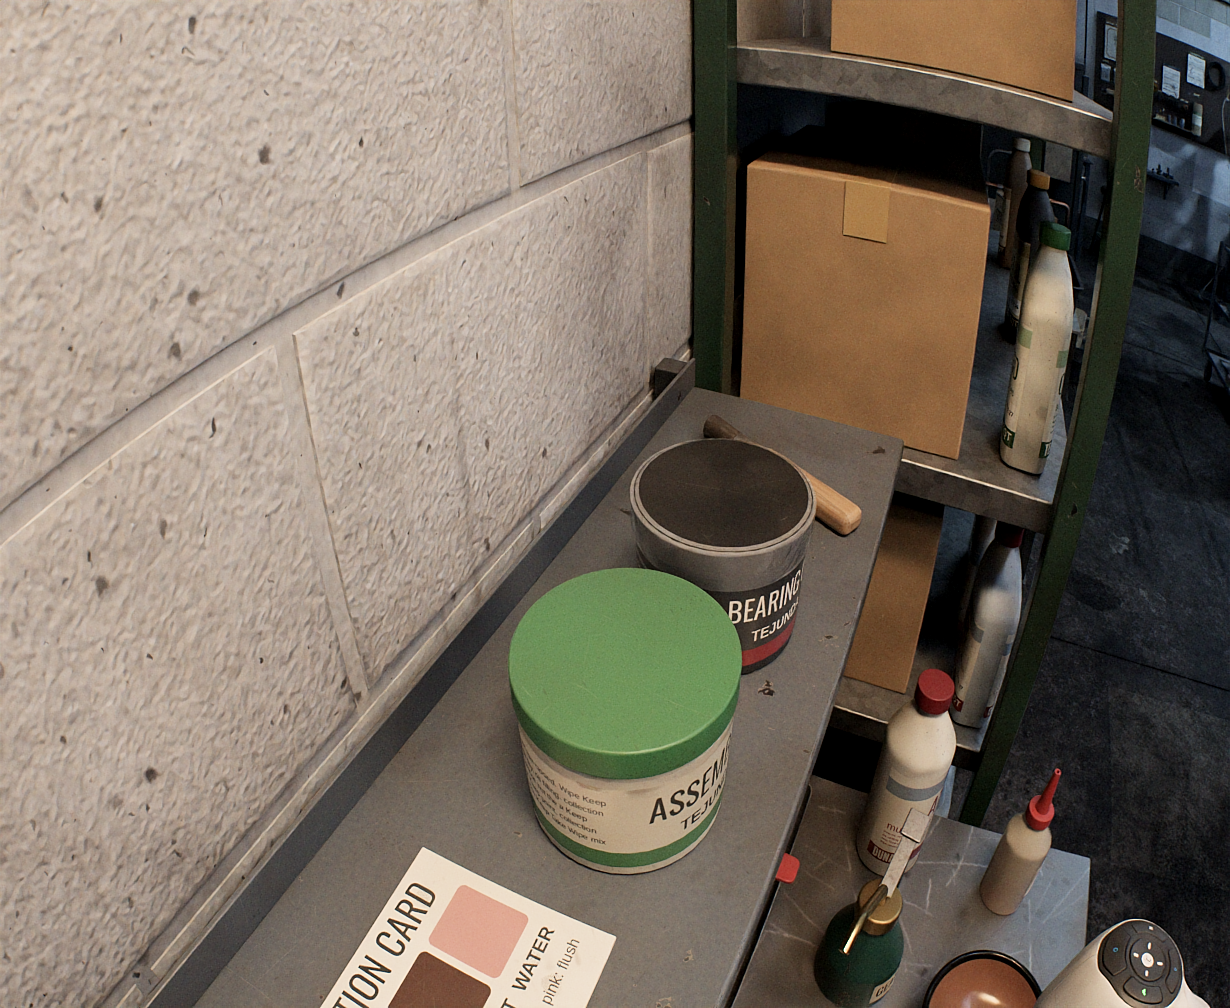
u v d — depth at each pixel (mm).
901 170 767
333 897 337
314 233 330
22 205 189
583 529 573
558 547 549
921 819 675
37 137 187
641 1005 297
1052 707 2116
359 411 385
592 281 592
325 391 359
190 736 309
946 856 796
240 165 281
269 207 302
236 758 339
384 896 340
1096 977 335
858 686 983
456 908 334
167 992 262
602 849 341
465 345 460
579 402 612
